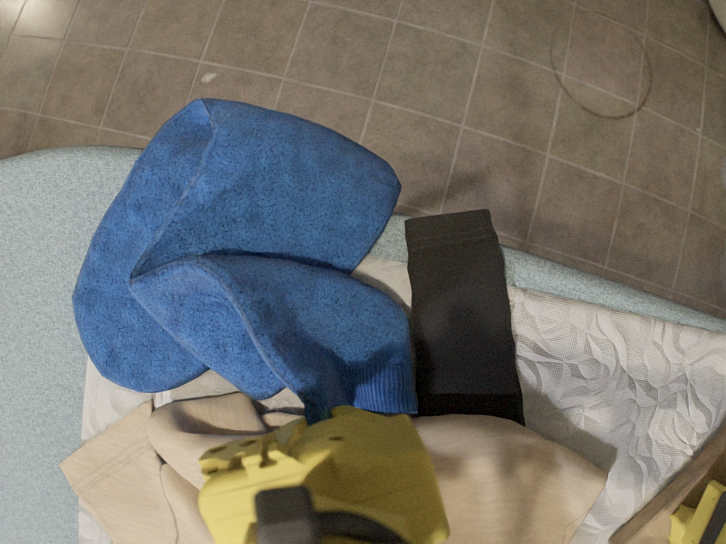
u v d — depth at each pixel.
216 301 0.243
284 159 0.255
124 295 0.263
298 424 0.212
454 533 0.236
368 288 0.247
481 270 0.255
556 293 0.264
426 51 1.125
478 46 1.120
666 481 0.264
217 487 0.132
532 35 1.114
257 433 0.252
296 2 1.131
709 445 0.259
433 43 1.124
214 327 0.246
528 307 0.264
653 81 1.105
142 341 0.263
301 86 1.138
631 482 0.265
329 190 0.257
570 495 0.259
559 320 0.263
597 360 0.263
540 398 0.265
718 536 0.191
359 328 0.246
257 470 0.132
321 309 0.239
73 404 0.276
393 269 0.266
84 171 0.271
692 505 0.247
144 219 0.261
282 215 0.251
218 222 0.250
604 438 0.265
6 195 0.273
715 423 0.262
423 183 1.136
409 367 0.254
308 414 0.218
